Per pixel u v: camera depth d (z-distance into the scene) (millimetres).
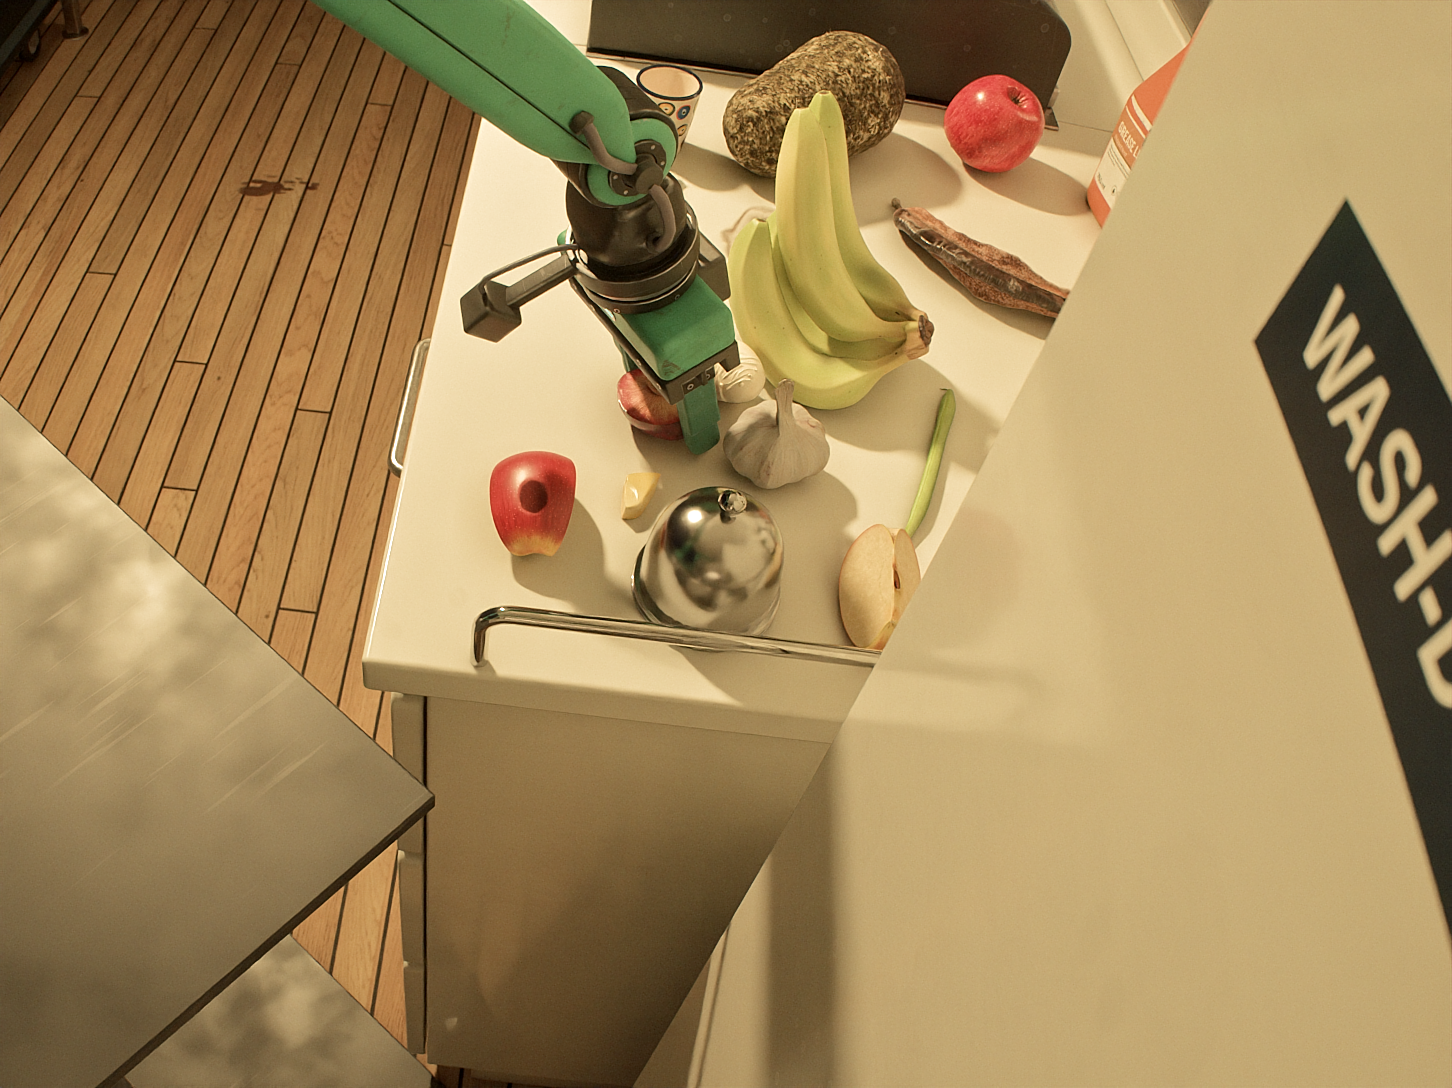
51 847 613
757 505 656
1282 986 182
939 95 1018
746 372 747
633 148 542
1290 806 187
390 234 2286
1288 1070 176
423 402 769
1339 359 184
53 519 732
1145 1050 222
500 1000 1140
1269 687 198
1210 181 231
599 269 630
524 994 1119
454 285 835
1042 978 273
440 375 784
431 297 2191
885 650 436
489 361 794
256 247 2241
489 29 454
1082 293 293
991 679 331
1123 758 249
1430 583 158
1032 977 278
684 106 895
